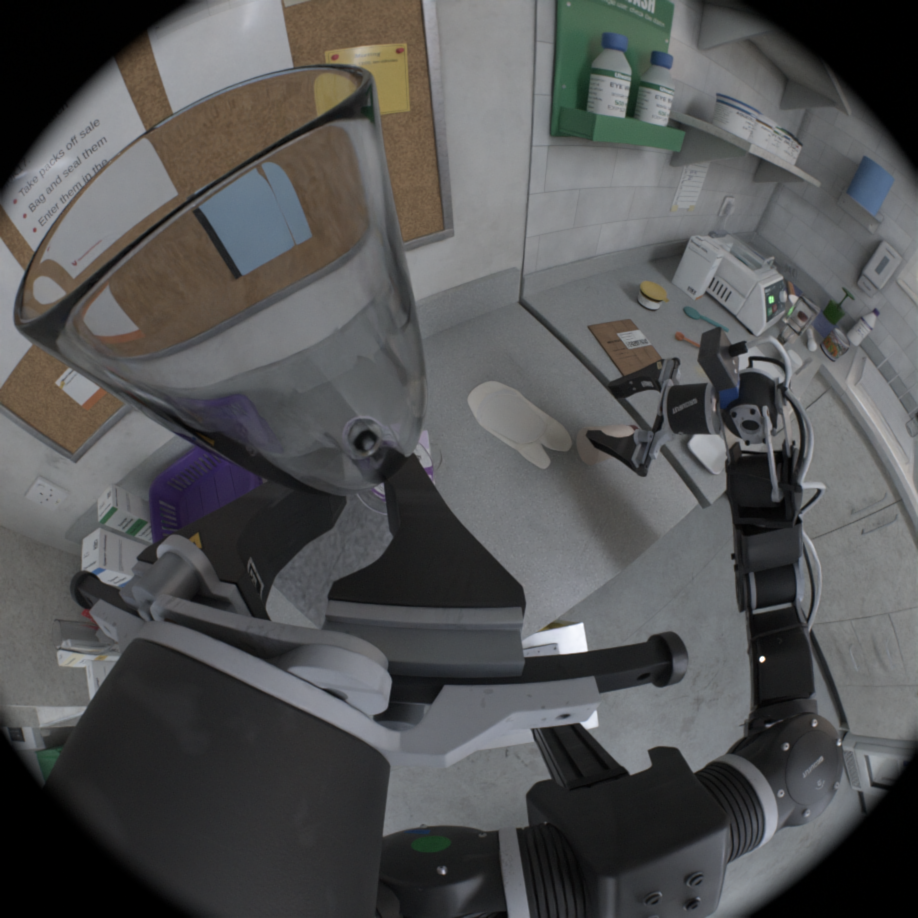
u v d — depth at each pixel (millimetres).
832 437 695
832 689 795
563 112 330
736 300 650
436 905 75
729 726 890
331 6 104
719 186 616
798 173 360
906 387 524
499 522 490
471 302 645
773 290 582
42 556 340
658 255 801
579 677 53
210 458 522
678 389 301
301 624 429
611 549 461
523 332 663
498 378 609
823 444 741
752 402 223
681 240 787
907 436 466
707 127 315
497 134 362
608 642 1163
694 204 658
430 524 87
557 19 176
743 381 241
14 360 155
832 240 596
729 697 960
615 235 668
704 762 831
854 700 590
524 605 62
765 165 536
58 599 345
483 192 453
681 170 530
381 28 154
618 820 120
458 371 621
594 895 69
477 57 232
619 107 291
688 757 862
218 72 117
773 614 238
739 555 275
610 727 994
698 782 127
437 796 896
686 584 1233
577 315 685
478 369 621
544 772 929
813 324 718
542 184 473
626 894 60
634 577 1274
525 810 846
